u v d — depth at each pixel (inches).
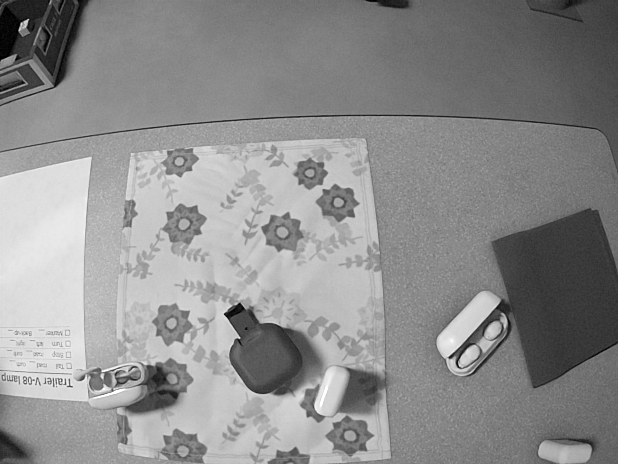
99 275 16.33
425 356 15.25
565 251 16.01
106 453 14.15
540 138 17.97
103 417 14.60
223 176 17.46
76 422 14.49
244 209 17.02
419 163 17.56
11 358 15.19
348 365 15.20
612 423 13.86
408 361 15.21
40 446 14.08
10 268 16.43
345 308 15.82
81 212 17.15
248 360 13.96
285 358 13.97
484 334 14.75
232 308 15.17
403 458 14.10
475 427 14.33
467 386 14.84
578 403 14.31
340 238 16.61
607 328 14.93
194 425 14.56
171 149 17.91
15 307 15.89
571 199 17.03
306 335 15.55
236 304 15.21
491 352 15.19
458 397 14.73
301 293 16.01
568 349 14.76
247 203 17.09
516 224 16.71
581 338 14.92
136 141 18.13
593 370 14.69
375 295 15.94
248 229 16.78
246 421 14.62
